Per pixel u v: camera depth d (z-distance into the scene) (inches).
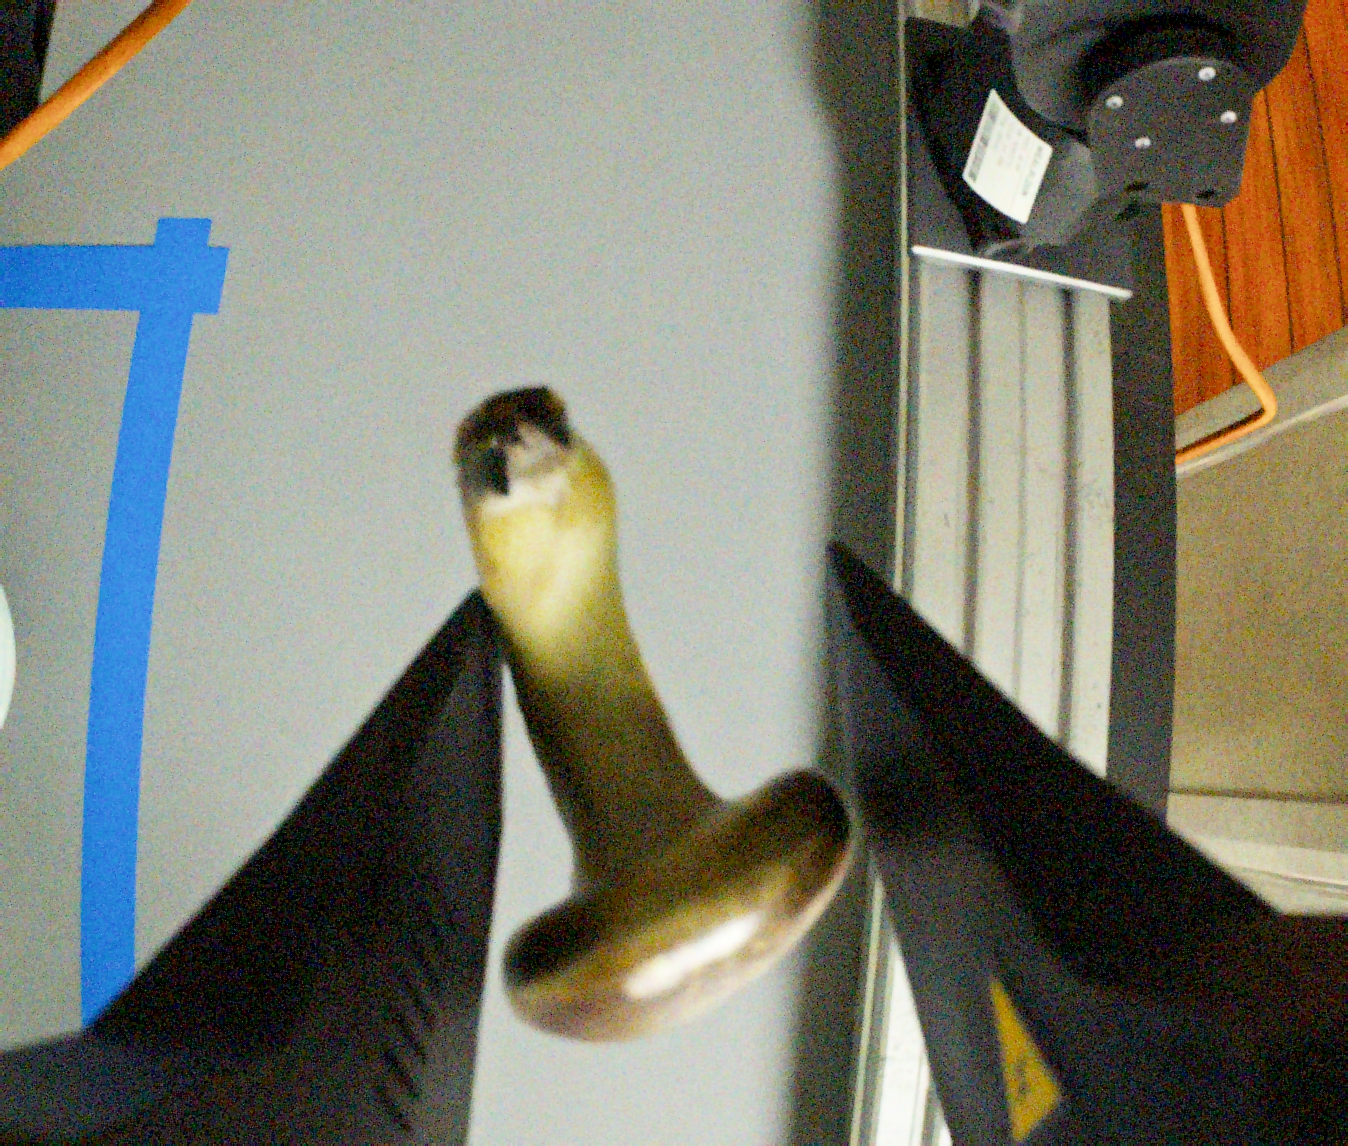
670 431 11.85
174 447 11.30
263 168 11.76
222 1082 2.06
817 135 12.44
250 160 11.76
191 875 10.80
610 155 12.16
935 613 10.68
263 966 2.59
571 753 4.10
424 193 11.90
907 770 3.32
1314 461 28.02
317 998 2.55
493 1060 10.91
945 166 11.01
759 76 12.47
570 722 4.10
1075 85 7.33
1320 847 25.07
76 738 10.82
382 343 11.66
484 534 4.05
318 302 11.64
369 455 11.51
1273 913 2.24
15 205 11.40
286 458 11.42
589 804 4.08
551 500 4.01
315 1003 2.54
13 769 10.69
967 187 10.53
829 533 11.90
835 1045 11.27
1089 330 11.22
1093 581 10.89
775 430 11.97
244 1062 2.16
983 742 3.06
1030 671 10.71
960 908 2.96
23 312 11.28
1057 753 2.96
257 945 2.66
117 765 10.84
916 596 10.71
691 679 11.57
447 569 11.46
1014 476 10.92
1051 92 7.44
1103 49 6.80
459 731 3.73
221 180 11.69
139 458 11.24
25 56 5.43
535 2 12.32
